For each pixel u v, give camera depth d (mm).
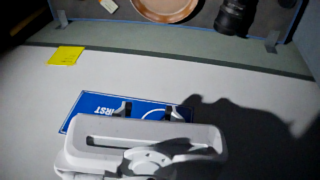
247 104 406
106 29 619
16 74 467
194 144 224
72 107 391
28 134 344
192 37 587
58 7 607
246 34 564
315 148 326
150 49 538
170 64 494
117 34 596
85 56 517
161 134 228
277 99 416
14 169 292
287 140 342
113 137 214
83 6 593
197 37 588
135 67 484
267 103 408
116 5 566
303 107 400
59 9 613
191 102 408
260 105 404
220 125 369
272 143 339
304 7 507
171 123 247
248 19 527
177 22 584
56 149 326
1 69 483
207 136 235
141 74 466
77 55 518
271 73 479
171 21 557
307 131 354
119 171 210
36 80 451
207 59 511
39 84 441
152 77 460
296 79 467
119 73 468
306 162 307
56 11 620
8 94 416
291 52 556
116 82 447
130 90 430
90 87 435
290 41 604
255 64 503
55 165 184
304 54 507
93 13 608
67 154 185
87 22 659
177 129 239
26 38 598
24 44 571
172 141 221
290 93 430
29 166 299
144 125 237
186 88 436
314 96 424
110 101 404
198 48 546
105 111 386
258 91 433
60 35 600
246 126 367
